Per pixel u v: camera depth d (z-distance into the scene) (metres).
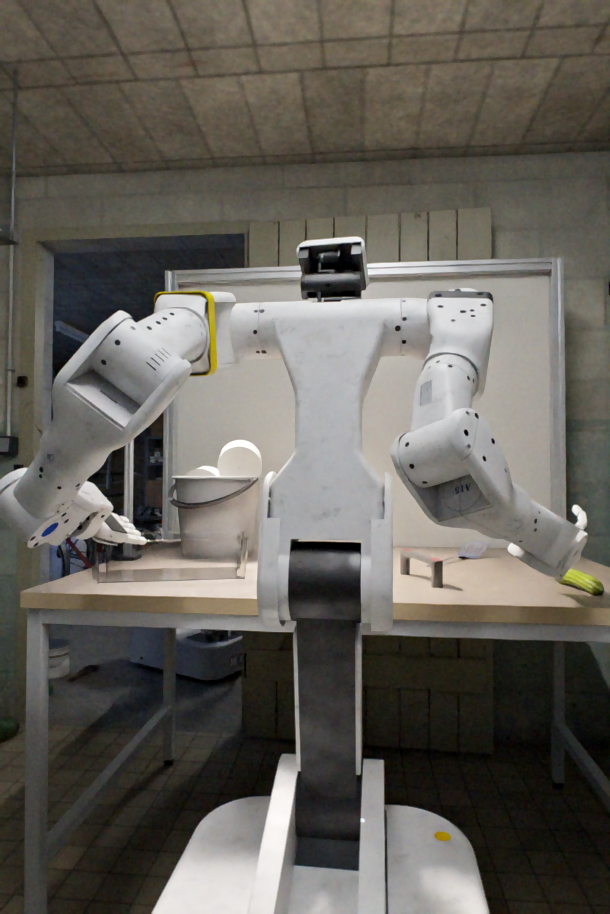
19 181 2.490
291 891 0.967
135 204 2.438
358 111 2.031
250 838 1.053
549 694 2.238
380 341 1.005
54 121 2.092
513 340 2.016
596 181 2.271
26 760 1.241
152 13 1.596
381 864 0.878
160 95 1.947
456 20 1.617
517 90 1.913
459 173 2.321
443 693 2.164
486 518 0.832
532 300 2.012
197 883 0.935
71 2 1.557
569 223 2.277
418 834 1.066
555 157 2.287
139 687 2.826
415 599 1.183
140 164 2.386
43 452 0.793
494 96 1.945
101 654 3.336
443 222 2.209
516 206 2.298
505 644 2.258
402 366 2.055
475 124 2.103
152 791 1.900
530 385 2.005
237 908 0.882
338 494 0.968
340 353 1.003
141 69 1.820
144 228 2.427
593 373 2.254
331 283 1.056
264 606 0.939
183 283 2.138
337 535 0.959
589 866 1.538
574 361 2.261
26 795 1.239
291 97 1.956
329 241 1.068
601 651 2.224
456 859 0.996
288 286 2.107
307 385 1.002
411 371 2.051
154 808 1.803
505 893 1.439
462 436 0.772
